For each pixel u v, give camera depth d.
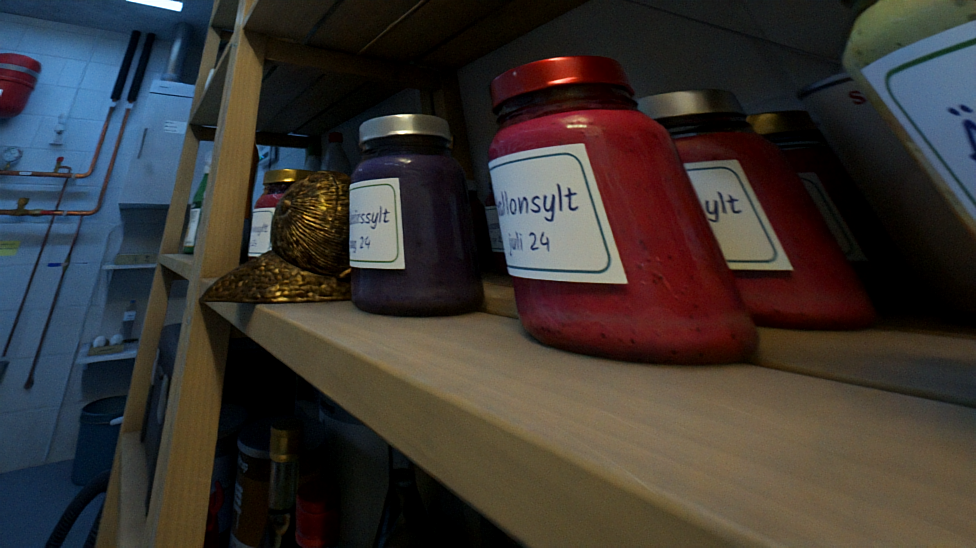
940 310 0.176
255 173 0.717
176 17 2.726
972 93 0.068
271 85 0.885
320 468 0.481
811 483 0.062
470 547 0.482
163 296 0.952
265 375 0.656
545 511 0.074
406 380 0.115
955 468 0.066
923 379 0.106
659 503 0.061
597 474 0.069
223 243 0.462
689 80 0.432
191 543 0.344
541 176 0.155
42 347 1.999
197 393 0.391
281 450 0.345
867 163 0.196
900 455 0.070
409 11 0.582
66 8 2.602
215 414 0.390
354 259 0.228
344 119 1.143
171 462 0.361
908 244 0.184
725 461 0.069
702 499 0.059
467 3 0.549
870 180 0.196
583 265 0.135
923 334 0.152
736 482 0.063
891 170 0.187
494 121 0.669
